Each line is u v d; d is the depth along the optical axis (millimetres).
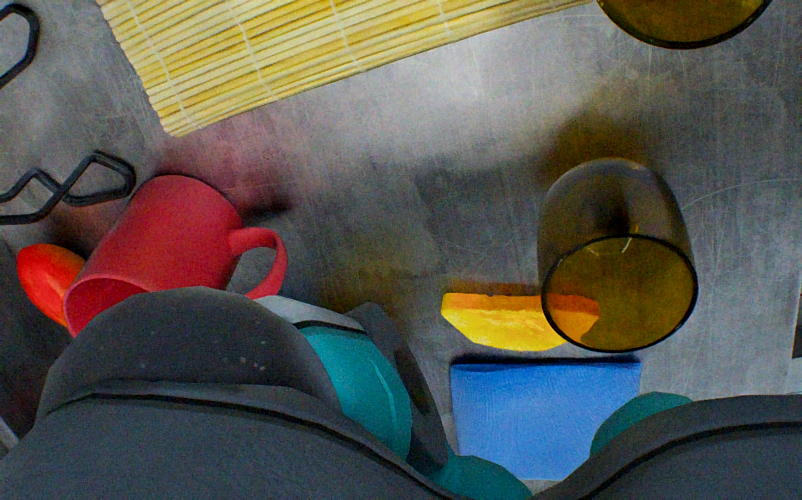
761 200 395
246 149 425
